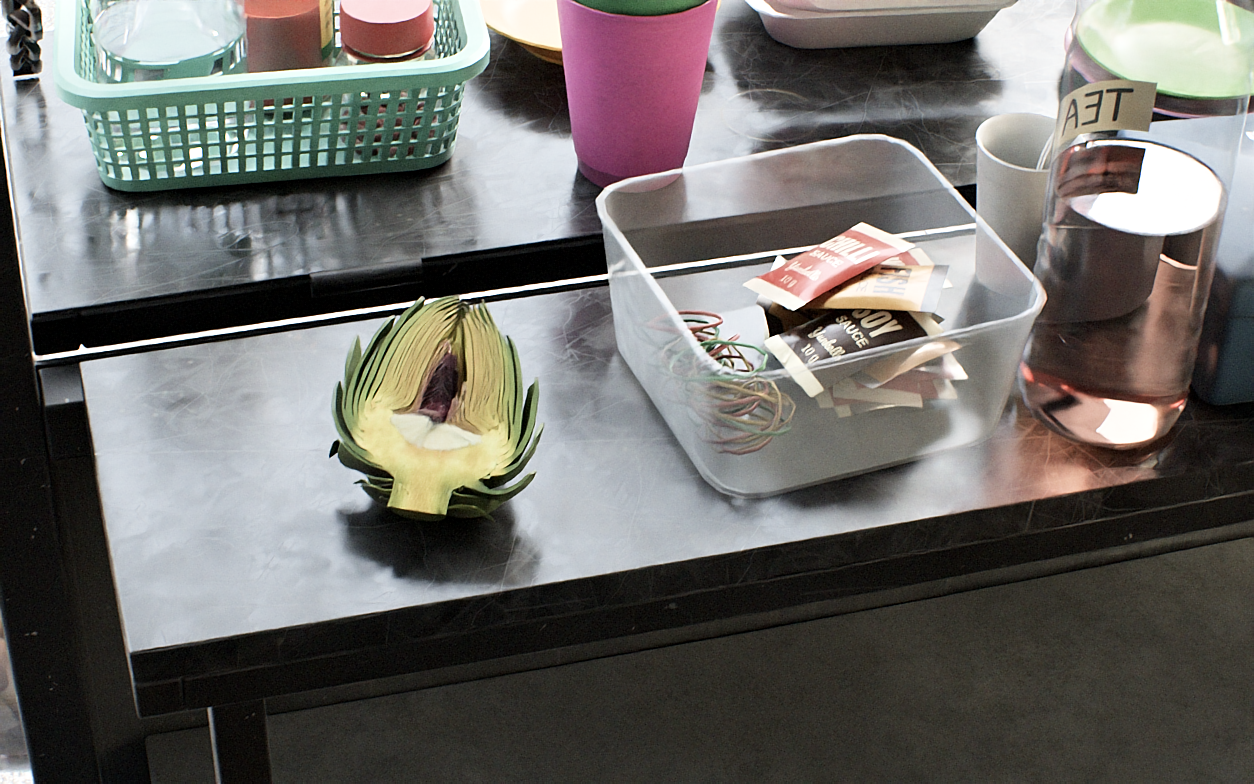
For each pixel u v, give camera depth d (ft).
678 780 4.576
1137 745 4.671
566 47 4.204
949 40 4.807
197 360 3.915
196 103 4.135
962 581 5.016
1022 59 4.783
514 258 4.212
